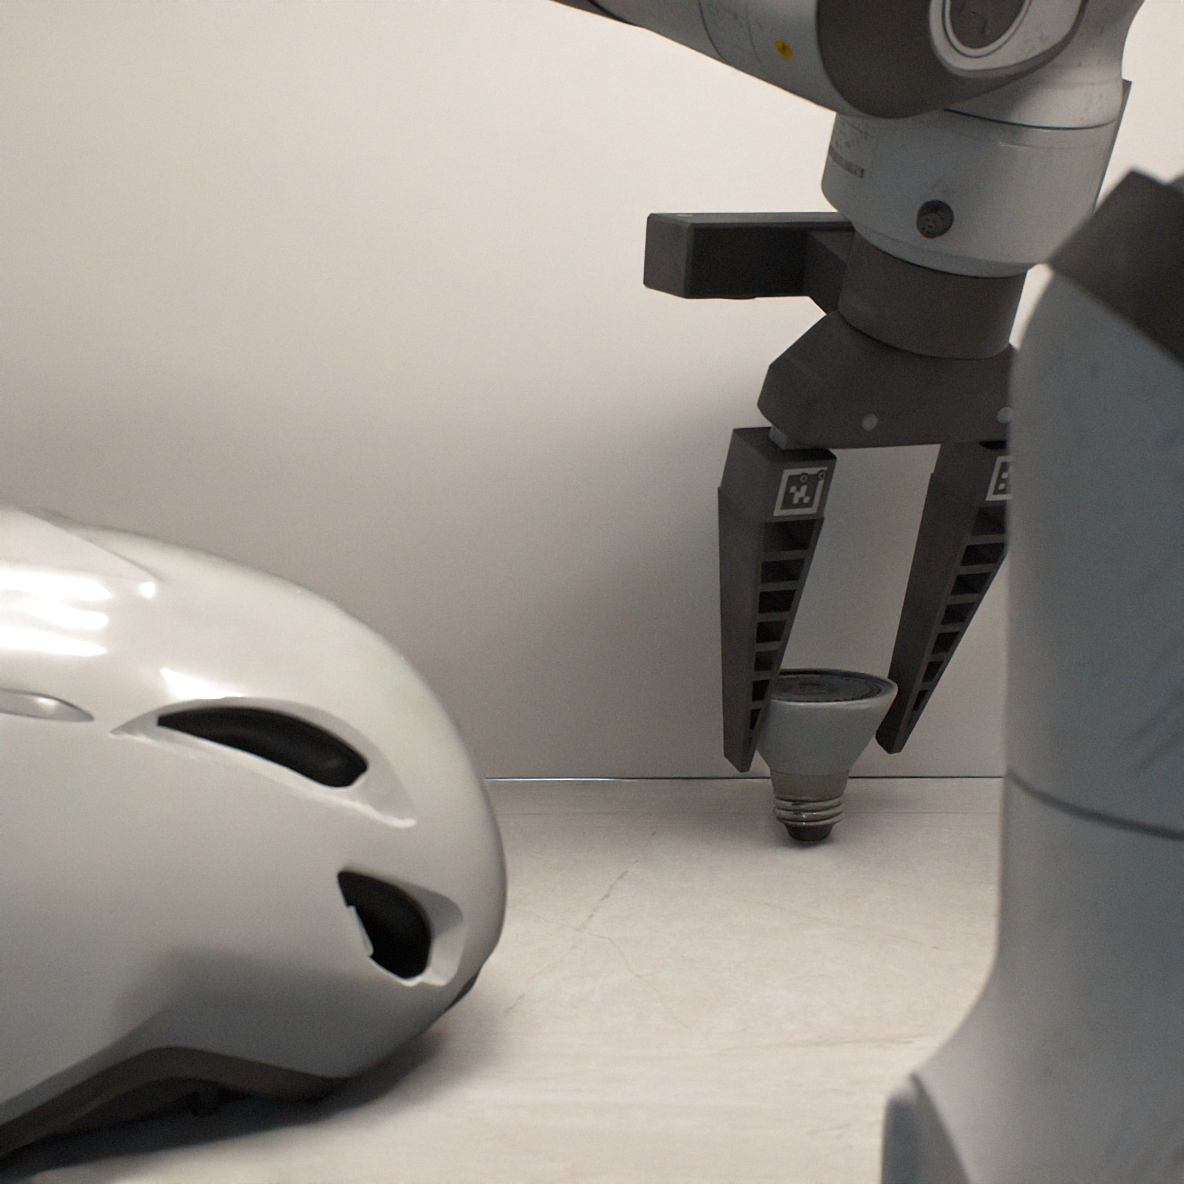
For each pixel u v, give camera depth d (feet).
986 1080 1.504
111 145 3.534
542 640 3.636
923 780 3.650
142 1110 2.391
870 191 2.906
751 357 3.570
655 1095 2.495
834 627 3.629
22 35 3.512
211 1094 2.445
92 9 3.506
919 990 2.786
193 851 2.309
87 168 3.540
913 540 3.608
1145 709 1.389
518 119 3.523
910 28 2.540
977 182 2.852
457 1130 2.413
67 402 3.591
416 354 3.575
